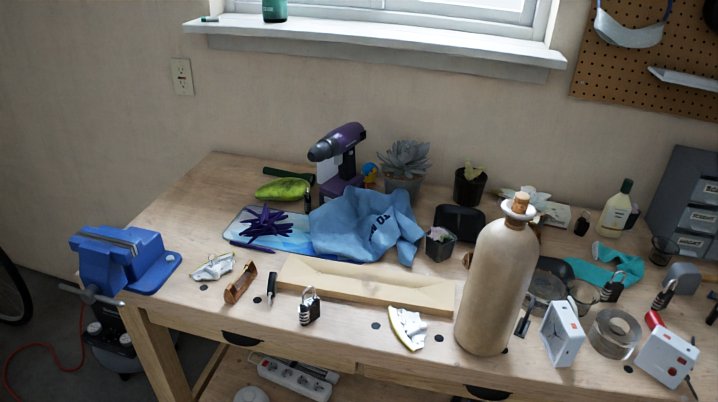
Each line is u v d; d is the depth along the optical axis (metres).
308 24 1.068
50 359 1.617
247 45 1.144
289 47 1.122
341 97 1.179
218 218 1.058
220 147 1.360
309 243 0.989
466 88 1.087
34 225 1.844
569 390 0.699
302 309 0.761
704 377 0.694
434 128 1.165
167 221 1.036
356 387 1.370
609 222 1.036
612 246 1.029
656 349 0.682
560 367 0.724
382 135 1.212
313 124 1.242
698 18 0.840
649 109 0.976
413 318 0.805
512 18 1.071
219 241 0.982
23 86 1.417
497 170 1.187
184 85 1.261
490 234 0.642
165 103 1.318
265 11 1.053
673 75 0.836
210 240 0.983
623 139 1.055
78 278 0.862
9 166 1.671
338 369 0.899
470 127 1.140
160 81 1.279
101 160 1.515
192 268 0.900
